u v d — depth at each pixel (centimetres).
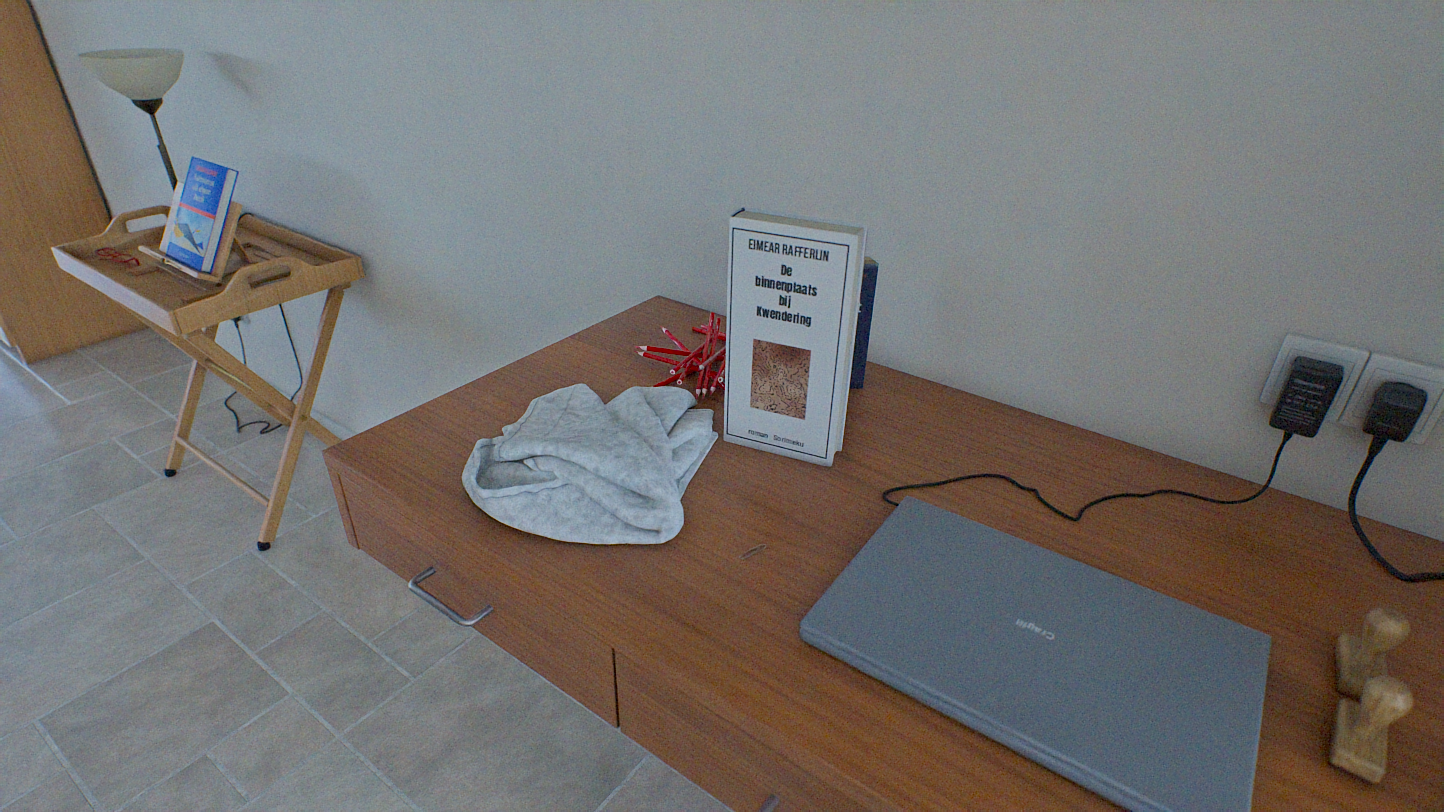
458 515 81.3
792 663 65.2
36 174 260.0
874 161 101.0
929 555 73.8
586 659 73.3
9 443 231.4
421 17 141.3
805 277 80.2
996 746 58.8
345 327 207.9
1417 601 72.9
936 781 56.2
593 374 108.4
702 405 101.7
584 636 71.7
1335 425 82.3
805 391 86.5
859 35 95.6
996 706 59.1
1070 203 89.0
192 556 190.7
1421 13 66.5
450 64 141.8
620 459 79.0
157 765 142.5
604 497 77.8
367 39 153.2
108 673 160.0
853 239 76.3
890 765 57.2
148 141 235.8
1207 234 82.2
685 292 129.9
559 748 147.0
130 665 162.0
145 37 209.4
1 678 158.5
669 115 117.4
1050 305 95.0
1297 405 79.6
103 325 288.9
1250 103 75.7
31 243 264.6
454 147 150.6
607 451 80.0
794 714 60.9
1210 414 89.1
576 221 138.6
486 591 80.2
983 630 65.7
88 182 271.9
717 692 62.6
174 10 194.2
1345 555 78.4
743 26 104.3
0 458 224.7
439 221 163.2
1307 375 78.0
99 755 144.0
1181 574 75.5
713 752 66.4
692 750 68.4
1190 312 86.2
